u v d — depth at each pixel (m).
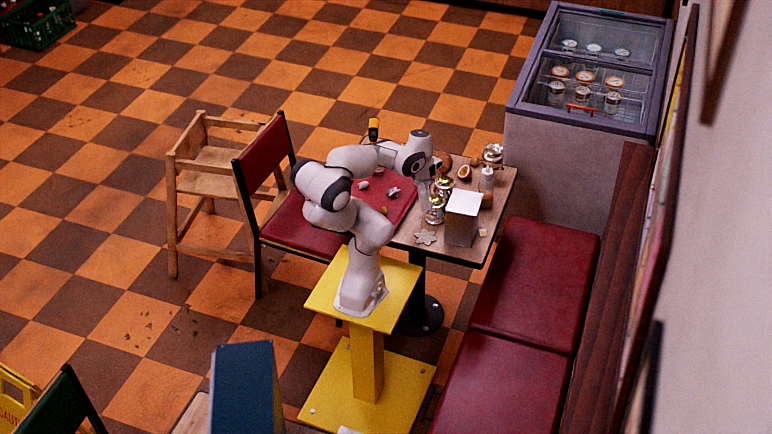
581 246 3.411
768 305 0.555
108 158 4.641
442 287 3.831
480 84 5.267
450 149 4.703
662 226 1.477
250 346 2.127
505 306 3.144
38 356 3.510
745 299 0.643
